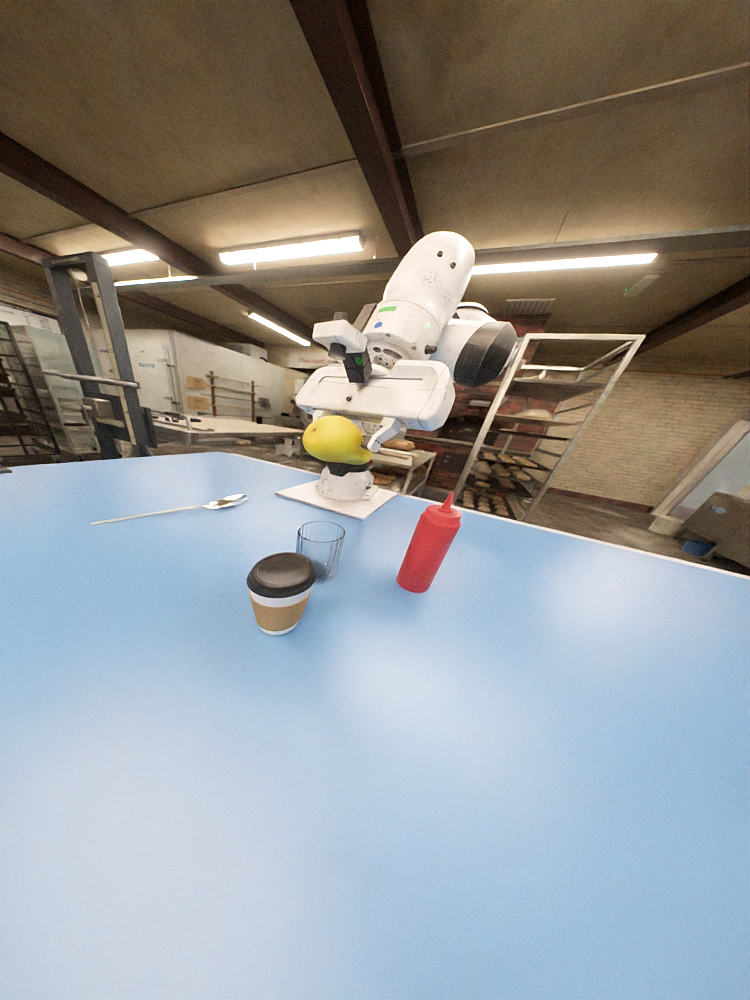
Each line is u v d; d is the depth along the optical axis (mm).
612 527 3143
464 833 149
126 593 287
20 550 333
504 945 118
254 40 983
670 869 146
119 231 2072
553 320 2908
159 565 340
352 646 259
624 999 110
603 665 278
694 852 153
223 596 302
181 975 103
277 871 129
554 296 2429
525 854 144
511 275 2201
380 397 256
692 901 136
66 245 2710
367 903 123
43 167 1698
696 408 3603
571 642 304
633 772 188
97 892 117
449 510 307
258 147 1393
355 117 1058
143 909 115
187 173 1619
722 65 888
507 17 848
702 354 3278
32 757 156
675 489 3897
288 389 6154
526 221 1634
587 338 1106
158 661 220
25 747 159
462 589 377
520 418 1379
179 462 850
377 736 189
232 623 267
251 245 2264
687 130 1076
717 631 360
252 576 223
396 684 228
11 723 169
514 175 1357
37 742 162
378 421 286
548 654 282
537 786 173
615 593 421
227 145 1405
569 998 108
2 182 1916
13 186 1942
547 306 2607
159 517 468
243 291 3178
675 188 1313
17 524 388
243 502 589
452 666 252
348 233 1940
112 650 224
